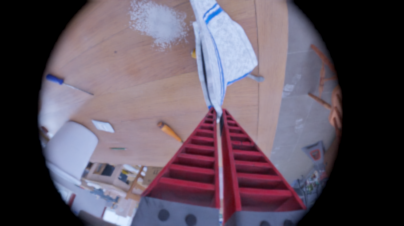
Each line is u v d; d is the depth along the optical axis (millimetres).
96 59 380
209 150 83
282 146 1792
